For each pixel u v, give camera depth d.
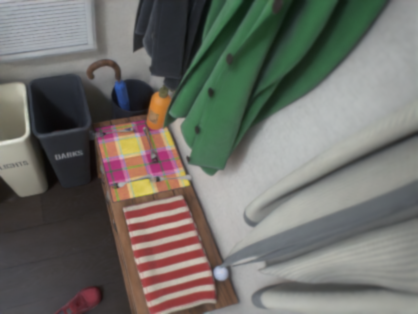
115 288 1.314
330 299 0.370
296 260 0.425
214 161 0.657
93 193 1.555
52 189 1.559
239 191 0.789
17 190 1.438
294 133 0.550
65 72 1.249
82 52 1.179
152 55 0.781
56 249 1.395
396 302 0.288
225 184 0.860
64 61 1.196
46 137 1.070
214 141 0.590
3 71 1.165
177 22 0.689
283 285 0.540
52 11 0.953
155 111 1.112
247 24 0.411
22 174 1.301
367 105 0.407
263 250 0.432
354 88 0.420
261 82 0.484
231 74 0.463
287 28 0.419
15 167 1.230
